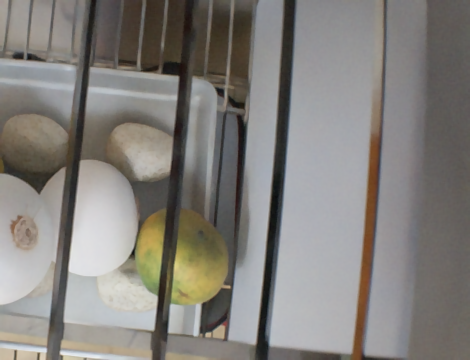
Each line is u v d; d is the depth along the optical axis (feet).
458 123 0.266
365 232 0.373
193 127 1.689
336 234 0.911
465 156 0.258
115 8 2.437
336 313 0.876
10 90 1.691
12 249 1.226
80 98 0.372
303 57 1.165
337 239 0.904
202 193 1.630
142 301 1.581
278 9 1.395
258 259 1.384
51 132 1.596
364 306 0.369
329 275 0.923
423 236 0.293
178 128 0.374
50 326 0.370
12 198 1.250
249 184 1.553
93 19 0.377
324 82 1.027
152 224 1.437
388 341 0.696
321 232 0.980
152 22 2.538
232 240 2.116
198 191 1.654
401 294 0.681
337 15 0.979
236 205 2.110
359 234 0.821
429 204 0.290
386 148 0.756
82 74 0.373
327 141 0.990
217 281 1.418
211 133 1.620
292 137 1.201
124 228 1.411
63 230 0.370
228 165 2.233
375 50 0.378
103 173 1.423
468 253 0.249
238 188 2.112
